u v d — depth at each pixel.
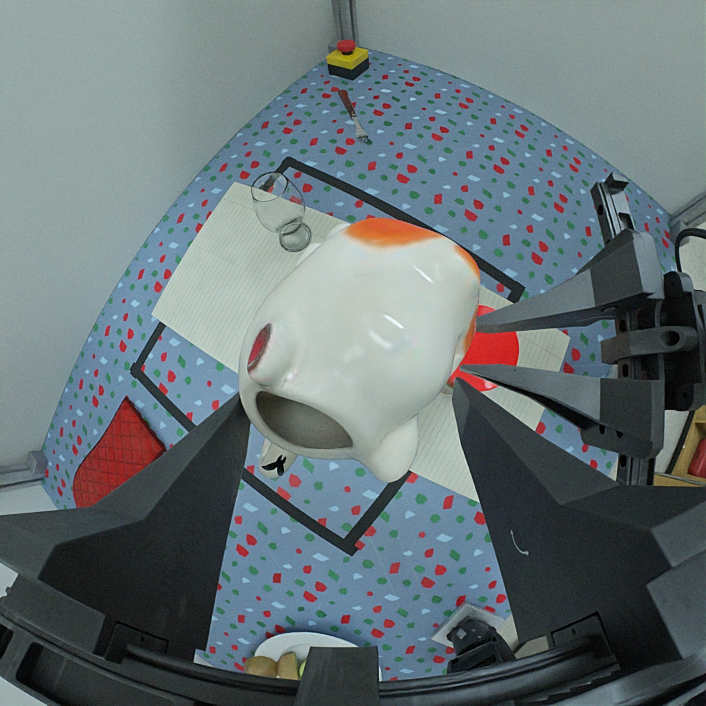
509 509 0.064
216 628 0.384
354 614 0.378
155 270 0.508
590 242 0.449
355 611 0.379
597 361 0.414
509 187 0.478
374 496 0.413
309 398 0.067
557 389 0.102
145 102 0.338
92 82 0.247
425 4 0.396
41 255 0.329
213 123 0.483
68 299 0.418
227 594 0.397
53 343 0.423
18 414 0.388
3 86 0.157
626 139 0.398
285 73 0.529
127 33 0.235
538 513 0.052
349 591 0.387
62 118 0.244
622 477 0.097
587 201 0.462
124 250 0.487
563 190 0.470
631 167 0.439
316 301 0.075
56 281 0.378
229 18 0.333
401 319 0.066
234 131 0.542
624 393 0.086
